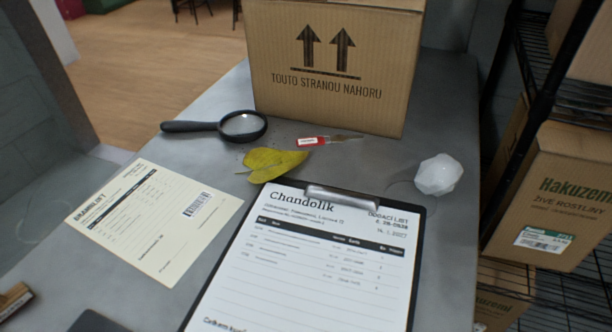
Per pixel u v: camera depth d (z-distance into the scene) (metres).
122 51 3.035
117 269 0.378
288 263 0.382
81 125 1.818
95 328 0.307
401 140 0.549
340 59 0.489
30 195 1.651
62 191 1.671
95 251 0.397
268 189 0.468
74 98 1.736
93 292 0.356
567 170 0.520
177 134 0.572
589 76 0.426
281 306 0.344
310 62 0.508
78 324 0.310
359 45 0.465
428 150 0.529
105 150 1.915
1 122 1.526
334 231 0.414
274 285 0.362
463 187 0.469
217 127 0.566
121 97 2.378
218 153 0.532
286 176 0.491
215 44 3.036
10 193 1.636
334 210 0.438
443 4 0.759
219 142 0.552
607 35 0.390
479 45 0.788
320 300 0.348
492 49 0.782
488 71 0.820
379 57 0.467
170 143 0.554
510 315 0.825
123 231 0.419
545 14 0.673
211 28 3.367
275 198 0.455
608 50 0.399
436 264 0.380
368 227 0.417
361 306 0.342
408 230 0.412
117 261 0.386
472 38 0.784
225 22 3.489
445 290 0.355
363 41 0.459
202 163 0.515
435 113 0.607
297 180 0.480
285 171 0.480
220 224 0.428
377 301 0.345
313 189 0.450
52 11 2.611
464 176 0.485
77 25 3.729
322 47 0.485
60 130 1.828
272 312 0.339
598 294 1.165
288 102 0.571
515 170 0.477
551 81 0.381
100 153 1.896
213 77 2.545
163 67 2.719
